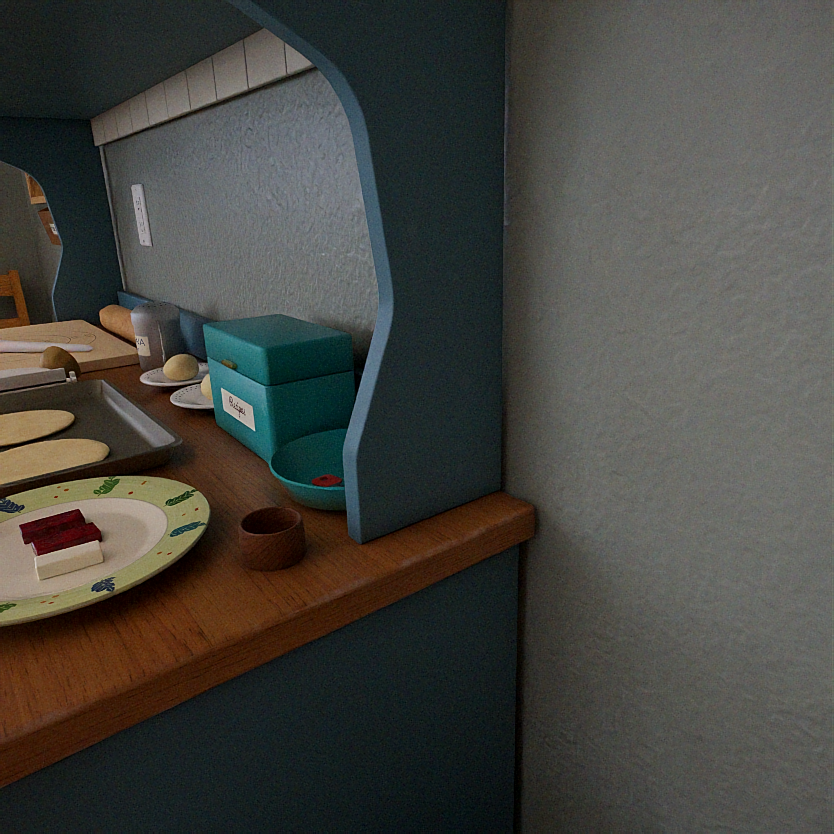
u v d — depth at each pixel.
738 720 0.426
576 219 0.443
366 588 0.430
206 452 0.661
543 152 0.453
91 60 0.808
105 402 0.833
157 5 0.599
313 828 0.469
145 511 0.511
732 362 0.377
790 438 0.360
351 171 0.647
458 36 0.422
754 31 0.331
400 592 0.451
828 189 0.320
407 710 0.502
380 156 0.407
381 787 0.504
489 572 0.525
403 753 0.511
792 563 0.375
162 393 0.879
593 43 0.405
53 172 1.311
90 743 0.337
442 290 0.463
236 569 0.446
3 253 2.315
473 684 0.546
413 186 0.428
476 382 0.506
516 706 0.619
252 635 0.383
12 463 0.629
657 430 0.428
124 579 0.402
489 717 0.572
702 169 0.367
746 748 0.426
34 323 2.424
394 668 0.482
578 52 0.414
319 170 0.695
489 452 0.533
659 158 0.386
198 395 0.831
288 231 0.781
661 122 0.380
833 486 0.348
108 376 0.979
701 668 0.440
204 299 1.067
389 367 0.450
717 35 0.345
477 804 0.592
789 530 0.372
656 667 0.472
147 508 0.513
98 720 0.336
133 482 0.547
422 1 0.400
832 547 0.355
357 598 0.428
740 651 0.414
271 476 0.597
